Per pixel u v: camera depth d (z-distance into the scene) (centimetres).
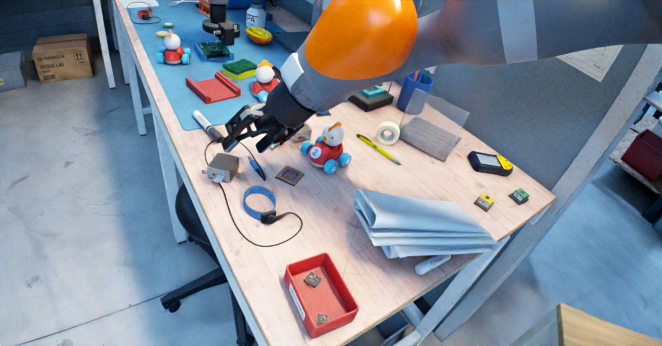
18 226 128.6
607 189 229.2
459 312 112.1
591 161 68.4
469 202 69.9
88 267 122.4
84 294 113.9
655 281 162.2
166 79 89.2
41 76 212.8
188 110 79.2
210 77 93.9
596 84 64.3
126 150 178.1
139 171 167.6
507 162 81.1
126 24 117.3
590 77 65.0
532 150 79.9
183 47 107.4
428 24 47.0
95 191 152.2
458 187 73.3
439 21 43.4
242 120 50.7
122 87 227.4
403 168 75.5
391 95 97.5
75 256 124.7
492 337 127.6
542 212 77.8
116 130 189.8
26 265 116.5
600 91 64.0
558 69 70.2
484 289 101.1
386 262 54.5
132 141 184.7
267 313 44.7
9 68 194.9
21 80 204.6
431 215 56.1
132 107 210.4
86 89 218.5
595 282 157.2
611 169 254.6
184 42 110.7
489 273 98.4
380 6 38.5
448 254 55.8
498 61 36.5
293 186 65.0
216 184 62.0
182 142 69.8
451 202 64.7
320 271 50.9
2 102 192.1
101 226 138.1
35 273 115.1
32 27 226.5
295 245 54.2
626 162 224.7
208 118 78.0
